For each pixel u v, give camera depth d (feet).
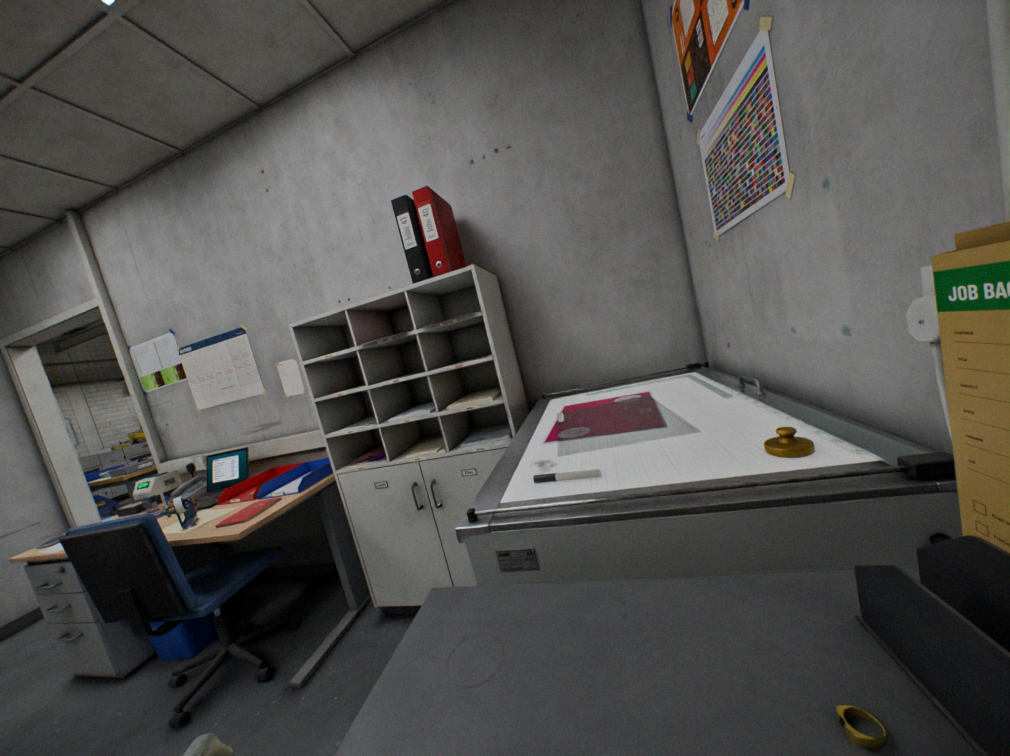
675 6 3.520
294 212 6.277
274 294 6.672
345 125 5.775
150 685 5.602
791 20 2.044
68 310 8.153
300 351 5.303
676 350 5.068
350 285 6.231
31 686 6.310
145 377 7.909
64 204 7.314
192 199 6.795
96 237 7.601
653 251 4.936
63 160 6.207
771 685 0.973
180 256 7.099
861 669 0.958
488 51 5.054
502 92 5.096
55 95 5.050
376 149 5.709
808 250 2.328
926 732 0.805
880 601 0.968
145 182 7.018
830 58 1.834
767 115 2.440
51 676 6.454
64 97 5.110
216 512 5.532
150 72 5.058
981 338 0.810
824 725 0.861
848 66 1.739
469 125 5.285
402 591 5.534
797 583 1.270
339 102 5.738
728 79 2.848
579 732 0.975
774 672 1.003
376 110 5.605
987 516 0.884
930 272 1.279
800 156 2.213
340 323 5.980
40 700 5.886
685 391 3.764
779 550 1.603
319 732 4.150
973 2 1.207
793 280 2.562
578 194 5.061
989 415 0.828
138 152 6.441
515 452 3.126
